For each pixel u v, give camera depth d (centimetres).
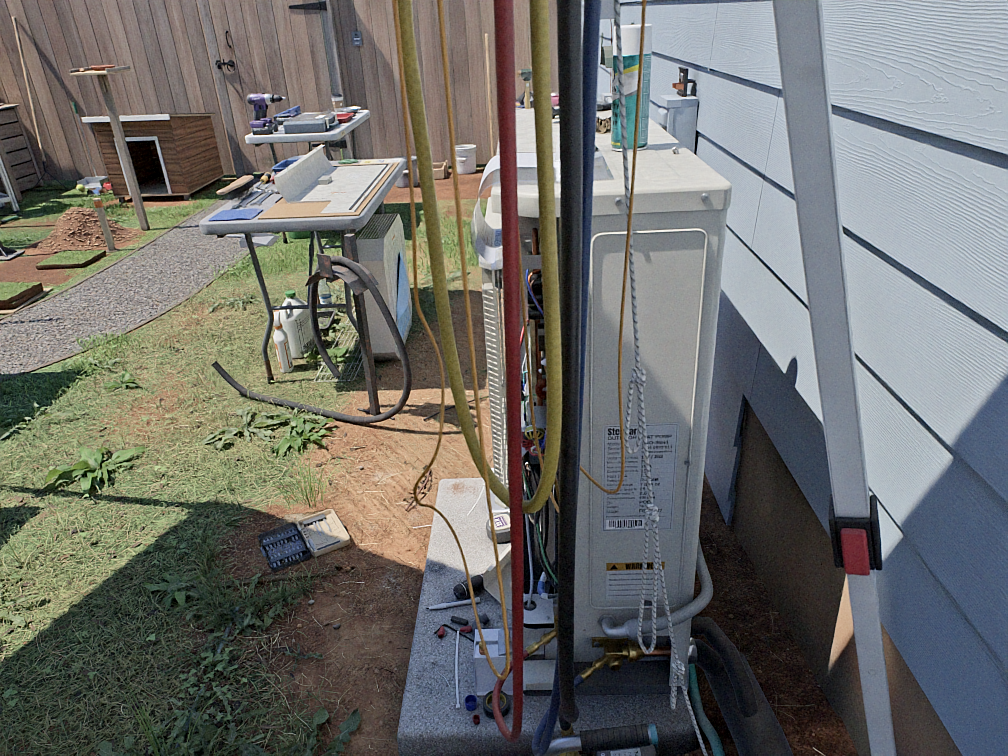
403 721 150.8
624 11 368.5
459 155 695.5
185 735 160.0
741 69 175.7
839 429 66.5
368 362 271.4
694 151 228.0
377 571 203.2
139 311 401.6
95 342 360.9
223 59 678.2
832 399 65.3
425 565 194.0
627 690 140.1
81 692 171.9
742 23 176.1
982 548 89.1
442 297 69.9
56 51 689.1
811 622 150.1
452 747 148.7
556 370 63.5
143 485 247.3
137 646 183.4
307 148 714.2
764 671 153.4
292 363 323.3
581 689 140.1
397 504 230.2
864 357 116.4
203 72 694.6
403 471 247.2
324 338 350.2
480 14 669.1
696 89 223.1
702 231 99.4
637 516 121.3
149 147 710.0
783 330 153.6
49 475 247.7
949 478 95.8
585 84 59.4
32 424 281.2
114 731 162.0
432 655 165.7
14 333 378.9
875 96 110.6
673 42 252.1
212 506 231.8
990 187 85.6
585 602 129.9
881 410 113.1
